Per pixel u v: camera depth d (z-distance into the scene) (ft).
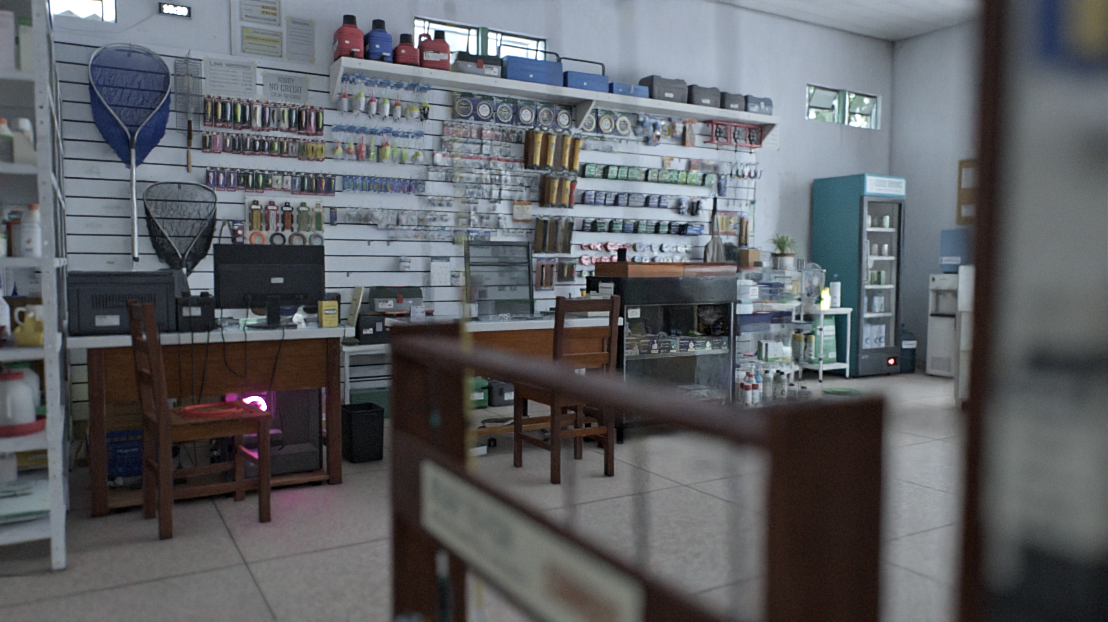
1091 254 1.798
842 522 2.358
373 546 9.833
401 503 4.861
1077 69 1.625
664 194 22.581
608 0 21.304
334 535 10.219
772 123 23.564
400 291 17.844
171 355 11.265
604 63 21.356
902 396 21.190
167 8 15.860
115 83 15.121
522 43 21.817
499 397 19.300
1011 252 1.953
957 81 25.386
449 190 19.215
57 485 8.962
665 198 22.276
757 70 24.201
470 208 19.440
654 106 20.998
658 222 22.230
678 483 12.718
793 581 2.264
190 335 11.322
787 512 2.235
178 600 8.242
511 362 3.785
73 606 8.085
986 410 1.985
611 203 21.517
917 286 26.815
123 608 8.046
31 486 9.605
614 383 3.149
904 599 8.372
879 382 23.665
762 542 2.241
